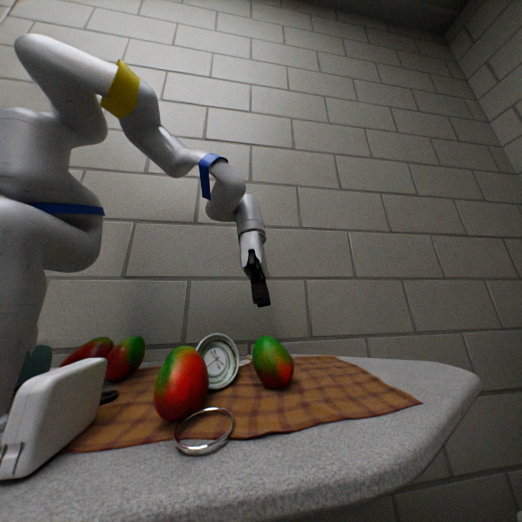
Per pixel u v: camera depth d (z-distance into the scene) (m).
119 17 0.949
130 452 0.175
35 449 0.153
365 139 0.947
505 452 0.593
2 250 0.225
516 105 1.056
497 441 0.599
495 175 1.018
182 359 0.234
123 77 0.305
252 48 1.038
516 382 0.669
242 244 0.383
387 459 0.165
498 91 1.132
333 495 0.145
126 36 0.915
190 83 0.881
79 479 0.149
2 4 0.854
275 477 0.148
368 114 1.013
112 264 0.588
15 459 0.146
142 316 0.556
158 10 1.015
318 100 0.987
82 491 0.139
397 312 0.684
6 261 0.227
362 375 0.346
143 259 0.606
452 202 0.903
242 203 0.453
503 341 0.712
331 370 0.373
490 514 0.536
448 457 0.564
